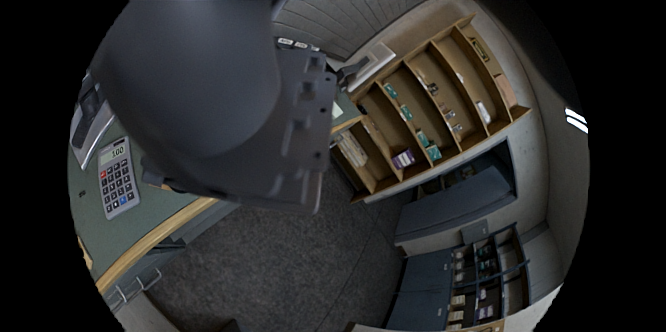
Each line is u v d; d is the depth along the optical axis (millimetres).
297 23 573
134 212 123
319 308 1083
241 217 1081
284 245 1211
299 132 58
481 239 1365
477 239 1402
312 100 63
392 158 1532
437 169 1525
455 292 1261
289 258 1181
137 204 132
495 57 656
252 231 1090
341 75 717
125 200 107
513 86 663
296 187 52
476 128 1111
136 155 152
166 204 182
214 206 577
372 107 1608
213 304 608
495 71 733
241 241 996
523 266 544
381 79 1336
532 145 707
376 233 2094
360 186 2135
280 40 567
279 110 54
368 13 711
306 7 487
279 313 865
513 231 1038
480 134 1034
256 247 1051
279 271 1069
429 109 1315
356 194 2114
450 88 1108
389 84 1276
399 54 1215
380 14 759
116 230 75
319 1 476
